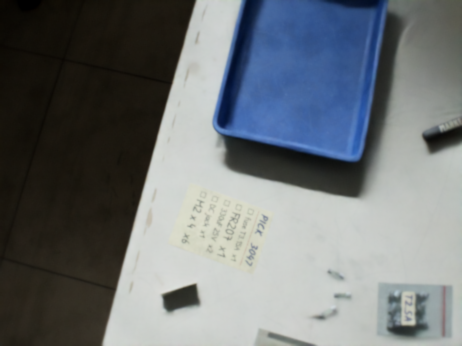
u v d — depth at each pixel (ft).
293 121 3.313
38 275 5.615
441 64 3.403
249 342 3.070
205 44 3.418
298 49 3.404
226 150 3.286
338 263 3.159
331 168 3.268
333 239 3.186
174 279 3.137
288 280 3.139
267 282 3.137
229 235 3.185
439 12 3.475
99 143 5.896
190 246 3.172
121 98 5.996
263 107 3.329
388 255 3.169
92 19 6.179
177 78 3.373
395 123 3.325
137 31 6.150
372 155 3.285
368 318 3.098
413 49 3.421
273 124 3.308
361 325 3.091
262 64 3.383
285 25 3.435
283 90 3.351
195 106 3.339
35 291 5.583
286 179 3.254
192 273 3.144
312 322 3.093
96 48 6.109
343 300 3.118
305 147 3.190
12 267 5.629
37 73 6.049
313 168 3.268
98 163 5.853
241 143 3.295
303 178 3.255
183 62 3.394
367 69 3.364
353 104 3.336
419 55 3.414
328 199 3.232
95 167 5.844
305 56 3.395
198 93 3.355
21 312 5.539
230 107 3.324
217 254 3.164
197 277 3.140
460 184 3.253
